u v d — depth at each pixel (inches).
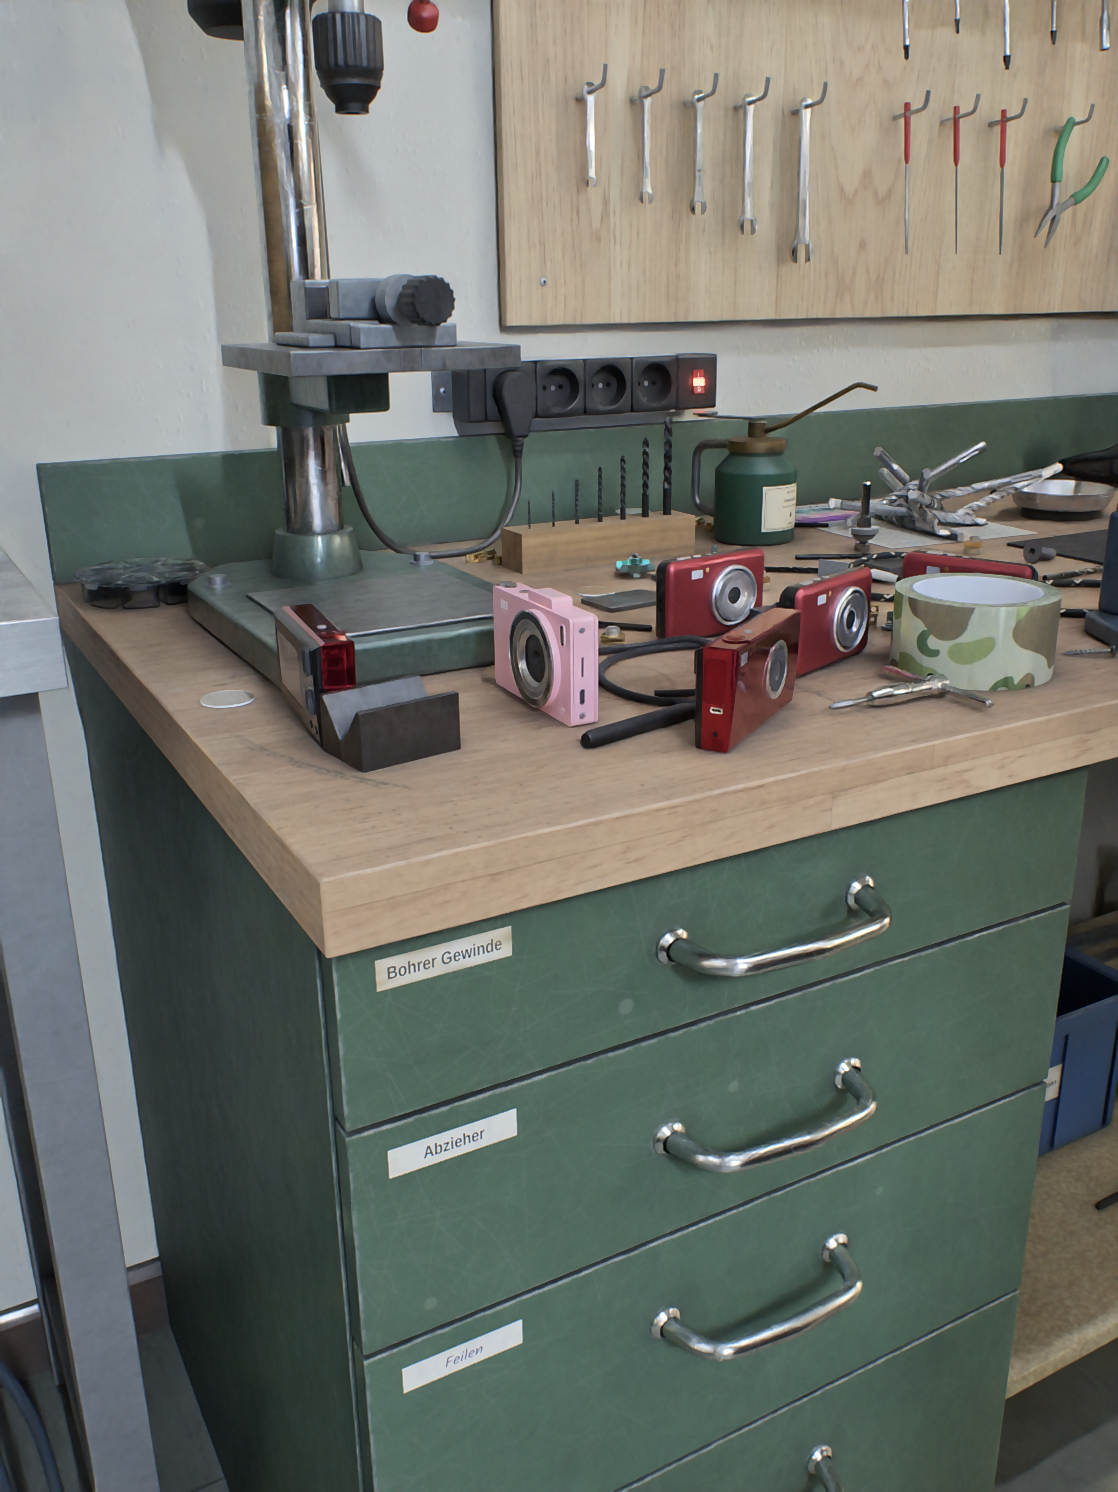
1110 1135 55.58
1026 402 62.82
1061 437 64.67
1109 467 61.72
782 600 31.71
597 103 47.73
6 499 42.64
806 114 51.14
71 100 40.28
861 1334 34.14
